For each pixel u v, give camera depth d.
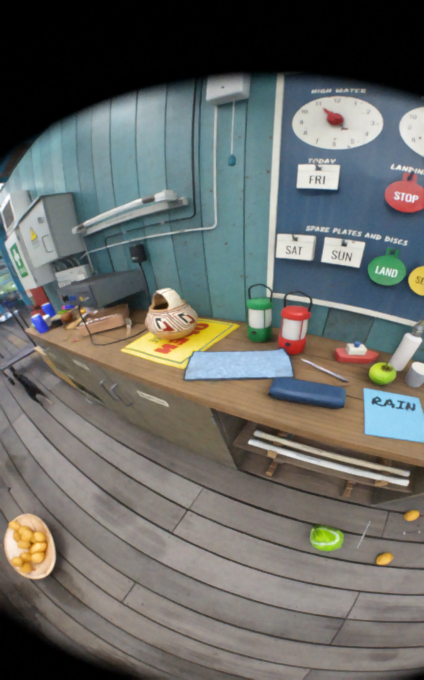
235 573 0.642
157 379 0.480
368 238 0.360
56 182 0.292
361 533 0.803
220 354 0.556
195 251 0.547
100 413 1.341
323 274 0.481
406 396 0.454
